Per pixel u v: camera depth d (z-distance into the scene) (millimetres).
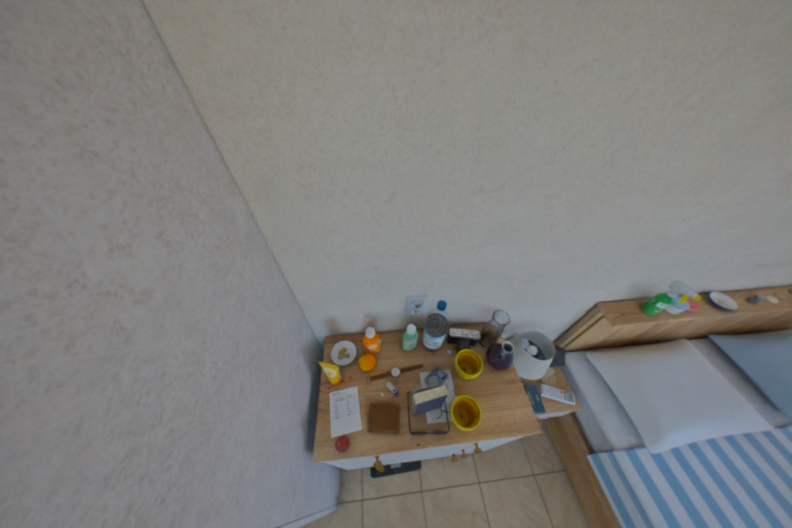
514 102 481
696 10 407
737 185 703
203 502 385
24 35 217
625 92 489
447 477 1428
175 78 386
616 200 696
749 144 607
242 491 487
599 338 1350
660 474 1057
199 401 391
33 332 210
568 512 1340
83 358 243
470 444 989
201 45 376
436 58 418
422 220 676
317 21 370
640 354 1302
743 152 622
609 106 505
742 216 805
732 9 411
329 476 1175
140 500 289
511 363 950
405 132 501
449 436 862
